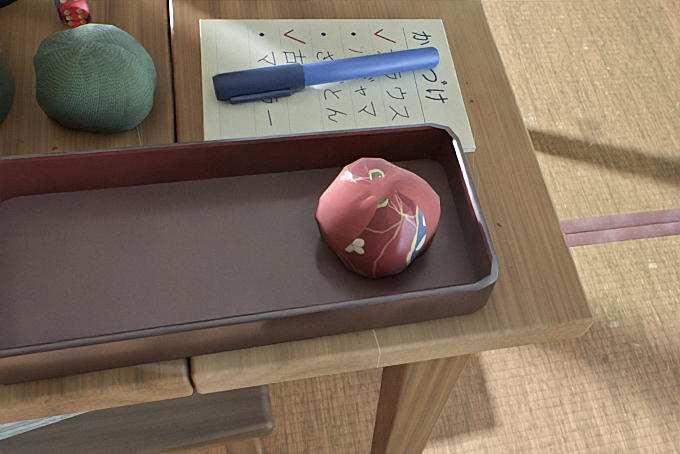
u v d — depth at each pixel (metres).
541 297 0.355
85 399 0.298
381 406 0.601
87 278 0.316
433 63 0.410
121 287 0.317
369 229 0.313
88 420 0.550
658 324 1.192
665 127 1.432
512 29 1.506
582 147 1.368
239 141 0.336
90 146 0.356
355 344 0.326
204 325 0.287
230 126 0.372
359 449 1.006
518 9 1.541
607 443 1.071
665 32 1.583
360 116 0.390
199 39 0.404
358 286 0.336
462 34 0.442
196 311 0.317
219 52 0.396
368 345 0.326
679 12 1.627
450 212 0.367
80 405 0.303
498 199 0.381
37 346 0.271
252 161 0.349
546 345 1.138
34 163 0.315
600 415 1.092
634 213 1.304
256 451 0.672
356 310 0.306
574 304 0.356
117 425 0.551
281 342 0.316
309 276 0.335
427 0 0.453
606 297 1.202
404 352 0.333
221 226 0.341
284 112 0.382
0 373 0.278
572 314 0.353
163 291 0.319
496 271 0.323
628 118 1.428
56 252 0.320
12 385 0.292
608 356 1.146
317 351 0.321
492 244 0.330
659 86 1.490
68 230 0.327
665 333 1.186
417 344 0.331
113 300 0.313
